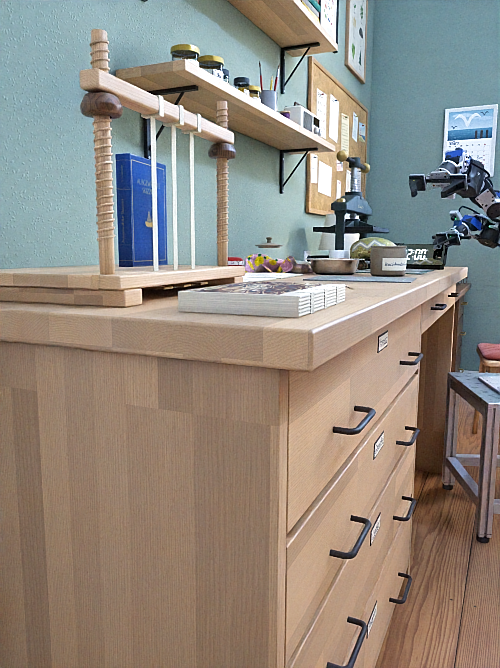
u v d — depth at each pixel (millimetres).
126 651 689
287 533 605
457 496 2171
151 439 629
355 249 1901
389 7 3535
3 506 748
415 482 2299
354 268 1561
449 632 1402
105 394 648
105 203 691
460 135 3449
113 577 681
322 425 696
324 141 2215
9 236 1105
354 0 3108
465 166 1601
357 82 3330
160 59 1522
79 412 669
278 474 568
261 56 2100
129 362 628
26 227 1142
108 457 659
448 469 2213
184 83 1382
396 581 1340
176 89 1416
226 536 604
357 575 938
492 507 1805
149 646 672
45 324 646
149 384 620
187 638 646
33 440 708
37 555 733
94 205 1322
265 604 595
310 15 1981
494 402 1767
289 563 616
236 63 1923
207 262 1831
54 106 1189
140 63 1444
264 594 593
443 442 2361
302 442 629
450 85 3449
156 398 618
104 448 660
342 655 877
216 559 614
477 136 3410
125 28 1381
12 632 775
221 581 615
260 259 1694
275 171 2294
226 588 613
